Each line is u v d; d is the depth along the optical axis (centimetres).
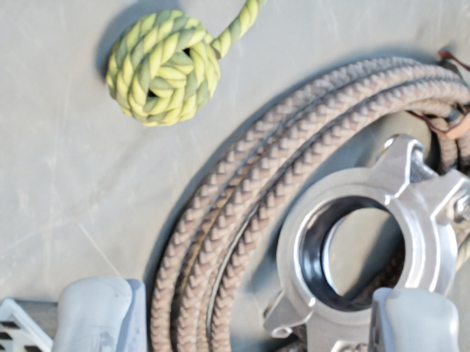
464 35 66.8
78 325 19.3
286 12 52.5
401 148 62.3
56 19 42.2
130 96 43.6
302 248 63.8
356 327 61.8
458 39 66.6
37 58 42.8
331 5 54.8
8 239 48.1
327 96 57.6
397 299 19.9
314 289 63.5
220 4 48.6
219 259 56.0
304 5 53.2
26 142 45.2
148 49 43.2
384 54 61.4
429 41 64.1
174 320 59.1
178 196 55.5
